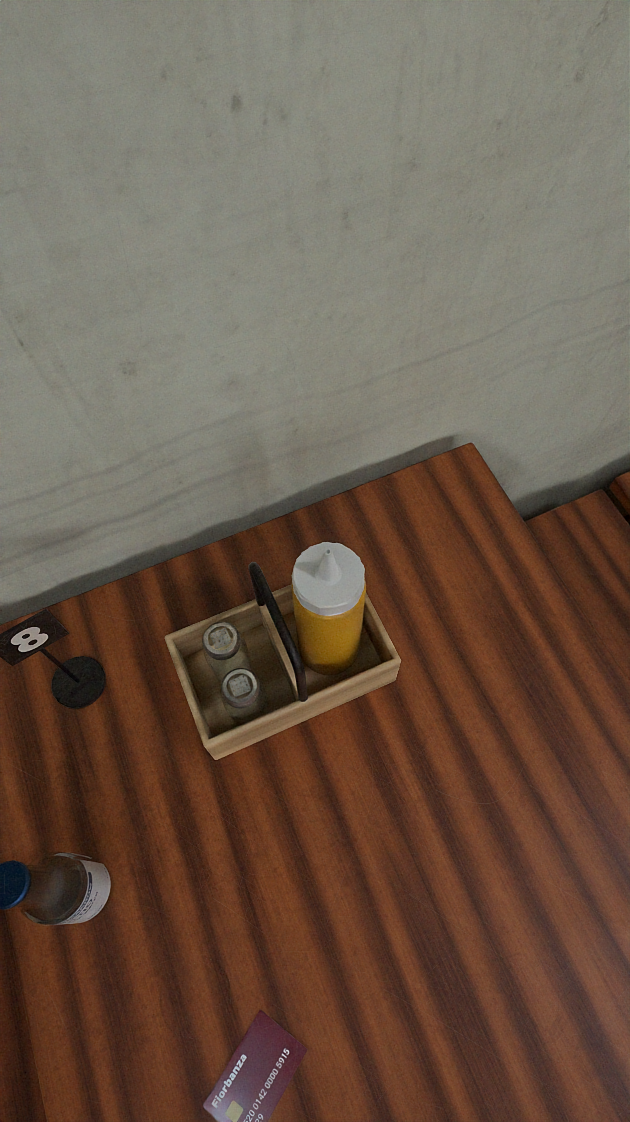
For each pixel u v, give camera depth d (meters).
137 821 0.742
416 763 0.763
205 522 0.897
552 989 0.673
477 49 0.516
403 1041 0.657
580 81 0.576
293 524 0.892
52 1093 0.646
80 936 0.698
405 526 0.888
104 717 0.790
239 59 0.454
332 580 0.625
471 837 0.730
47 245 0.503
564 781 0.753
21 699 0.800
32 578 0.844
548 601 0.841
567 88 0.576
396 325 0.729
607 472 1.341
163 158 0.485
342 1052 0.654
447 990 0.674
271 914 0.703
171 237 0.537
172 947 0.692
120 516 0.811
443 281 0.703
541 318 0.827
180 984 0.679
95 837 0.736
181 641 0.771
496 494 0.906
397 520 0.892
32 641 0.677
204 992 0.676
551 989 0.673
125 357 0.616
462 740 0.772
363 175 0.562
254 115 0.487
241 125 0.489
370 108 0.518
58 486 0.723
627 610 1.151
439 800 0.746
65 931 0.700
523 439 1.074
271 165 0.522
